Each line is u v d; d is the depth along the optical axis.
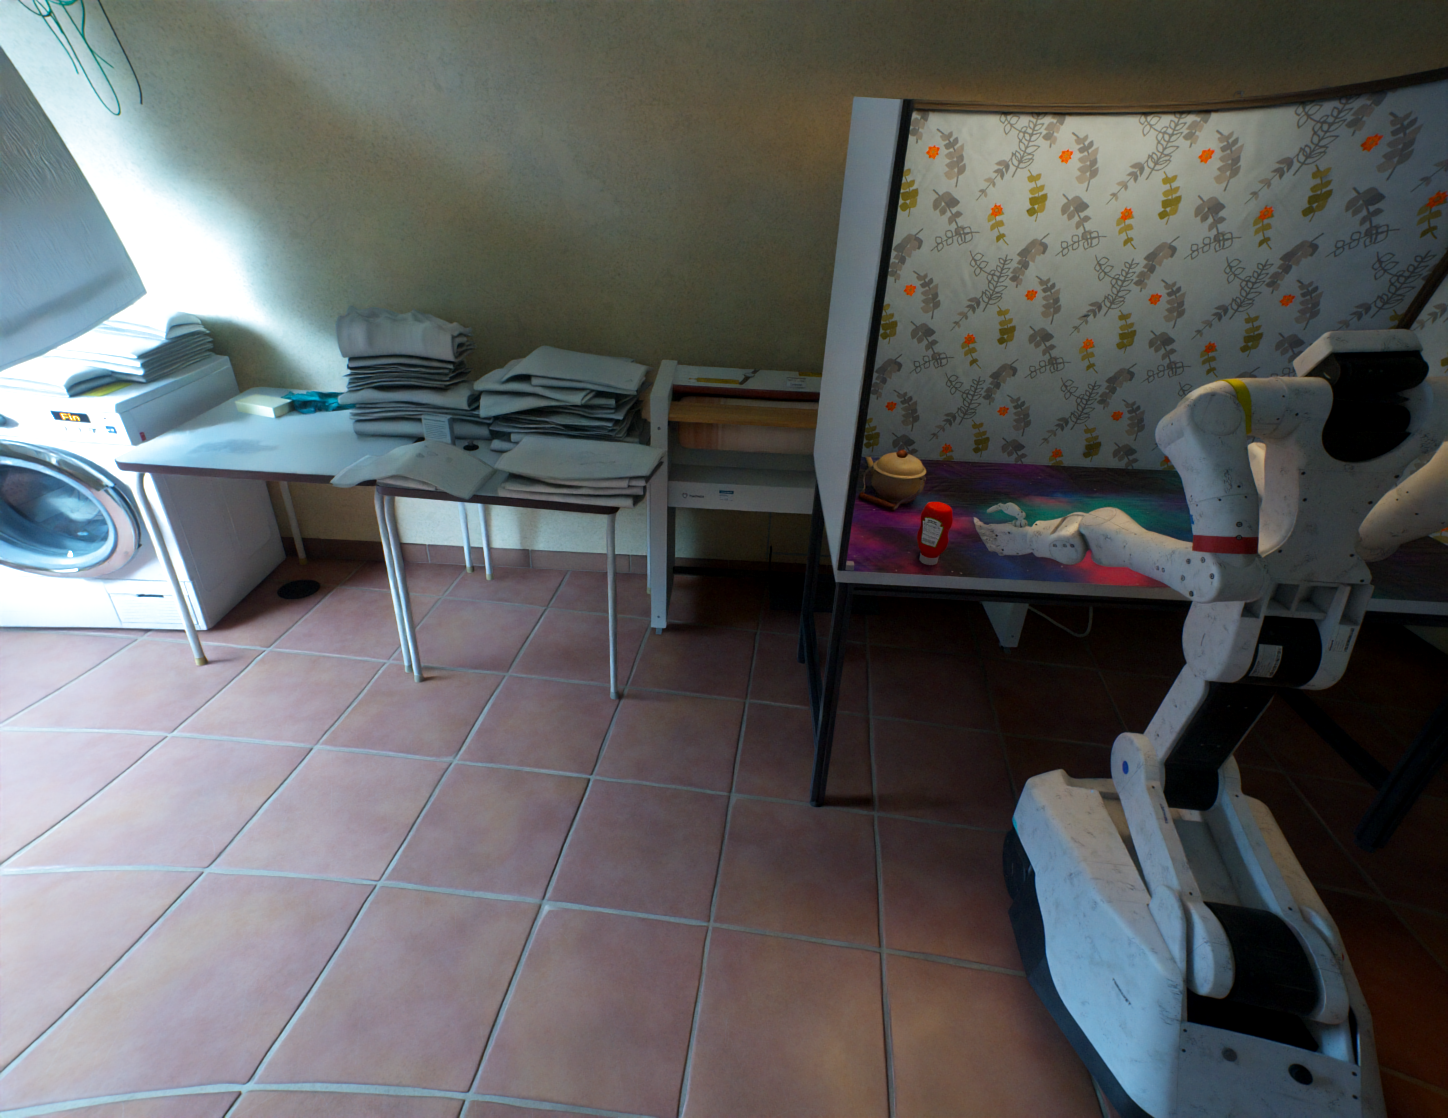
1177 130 2.142
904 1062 1.761
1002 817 2.361
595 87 2.562
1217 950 1.539
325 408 2.861
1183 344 2.404
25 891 2.082
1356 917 2.191
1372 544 1.577
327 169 2.693
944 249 2.275
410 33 2.513
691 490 2.746
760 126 2.605
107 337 2.683
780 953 1.951
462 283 2.855
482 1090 1.680
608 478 2.259
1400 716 2.904
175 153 2.697
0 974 1.931
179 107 2.639
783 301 2.867
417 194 2.720
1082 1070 1.785
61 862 2.138
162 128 2.668
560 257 2.806
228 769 2.380
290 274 2.855
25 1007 1.870
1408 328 2.375
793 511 2.770
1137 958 1.624
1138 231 2.254
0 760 2.425
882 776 2.471
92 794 2.309
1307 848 2.359
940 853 2.234
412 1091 1.682
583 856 2.159
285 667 2.781
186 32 2.554
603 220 2.746
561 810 2.290
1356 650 3.232
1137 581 1.970
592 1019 1.798
